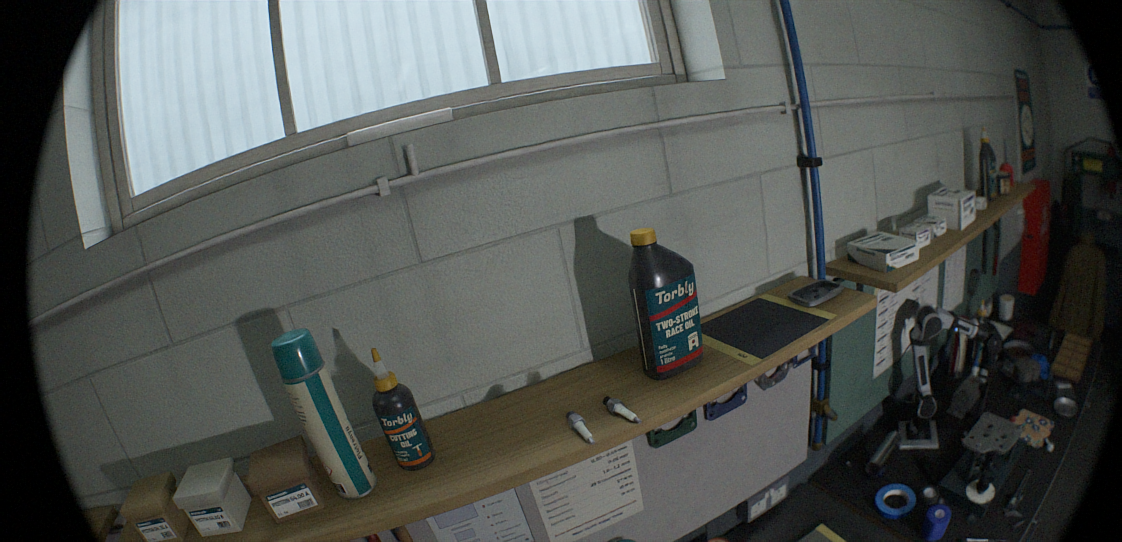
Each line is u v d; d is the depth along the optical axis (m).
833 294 0.898
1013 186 1.411
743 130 0.926
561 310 0.838
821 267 1.035
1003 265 1.792
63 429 0.466
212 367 0.609
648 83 0.956
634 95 0.817
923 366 1.155
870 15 1.051
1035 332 1.420
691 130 0.876
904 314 1.266
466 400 0.798
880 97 1.084
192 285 0.578
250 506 0.562
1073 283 1.702
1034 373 1.128
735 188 0.942
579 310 0.852
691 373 0.766
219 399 0.620
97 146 0.530
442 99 0.807
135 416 0.548
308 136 0.724
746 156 0.940
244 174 0.685
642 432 0.671
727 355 0.795
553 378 0.842
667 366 0.755
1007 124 1.631
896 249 0.954
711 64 0.907
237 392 0.633
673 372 0.762
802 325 0.830
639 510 0.958
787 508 1.167
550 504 0.864
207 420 0.613
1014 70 1.658
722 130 0.905
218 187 0.667
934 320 1.088
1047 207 1.846
